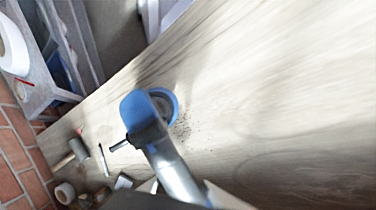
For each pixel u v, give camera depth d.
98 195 0.410
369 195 0.219
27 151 0.569
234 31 0.211
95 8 1.017
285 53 0.201
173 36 0.239
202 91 0.242
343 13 0.186
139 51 0.950
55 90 0.461
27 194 0.525
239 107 0.229
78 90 0.666
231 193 0.277
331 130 0.208
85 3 1.042
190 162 0.290
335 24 0.188
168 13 0.621
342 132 0.207
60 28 0.618
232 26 0.211
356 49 0.188
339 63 0.193
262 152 0.237
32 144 0.594
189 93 0.251
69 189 0.554
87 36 1.013
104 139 0.389
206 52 0.227
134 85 0.293
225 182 0.274
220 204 0.115
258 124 0.228
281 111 0.216
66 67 0.618
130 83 0.296
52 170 0.565
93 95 0.355
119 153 0.378
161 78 0.264
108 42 1.035
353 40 0.188
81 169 0.498
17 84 0.538
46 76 0.447
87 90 0.897
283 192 0.246
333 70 0.195
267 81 0.212
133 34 0.940
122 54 1.009
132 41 0.954
